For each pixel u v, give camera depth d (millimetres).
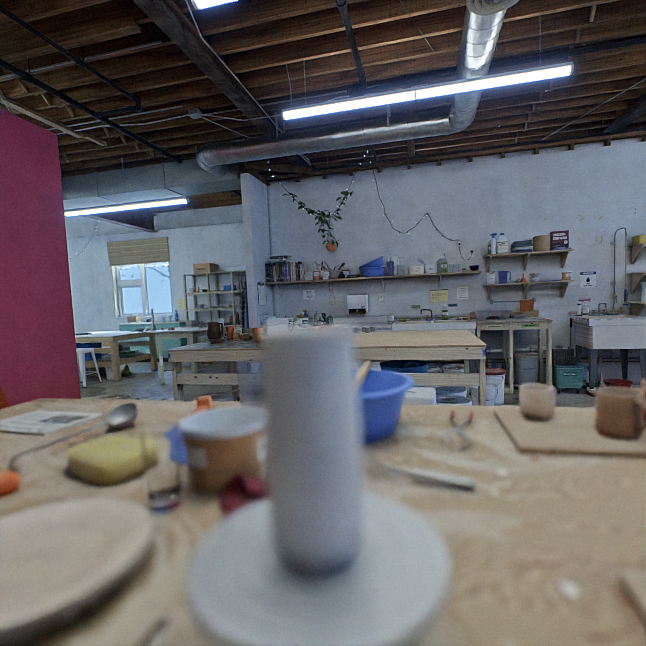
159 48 3644
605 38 3543
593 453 847
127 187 5966
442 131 4418
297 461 355
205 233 9304
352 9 3219
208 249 9318
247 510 486
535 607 454
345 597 338
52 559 547
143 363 9218
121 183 5980
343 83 4088
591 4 3106
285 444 359
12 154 3515
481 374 2803
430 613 318
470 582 497
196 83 4175
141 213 9167
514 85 4468
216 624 315
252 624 314
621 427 886
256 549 409
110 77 3795
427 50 3632
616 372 5245
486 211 5456
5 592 486
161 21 2953
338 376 359
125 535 576
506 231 5417
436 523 628
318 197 5974
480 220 5482
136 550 527
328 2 2991
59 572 519
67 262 4031
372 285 5891
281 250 6172
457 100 3790
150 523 592
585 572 506
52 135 3904
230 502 706
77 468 847
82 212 6952
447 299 5661
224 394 3621
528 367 5000
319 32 3297
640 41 3481
